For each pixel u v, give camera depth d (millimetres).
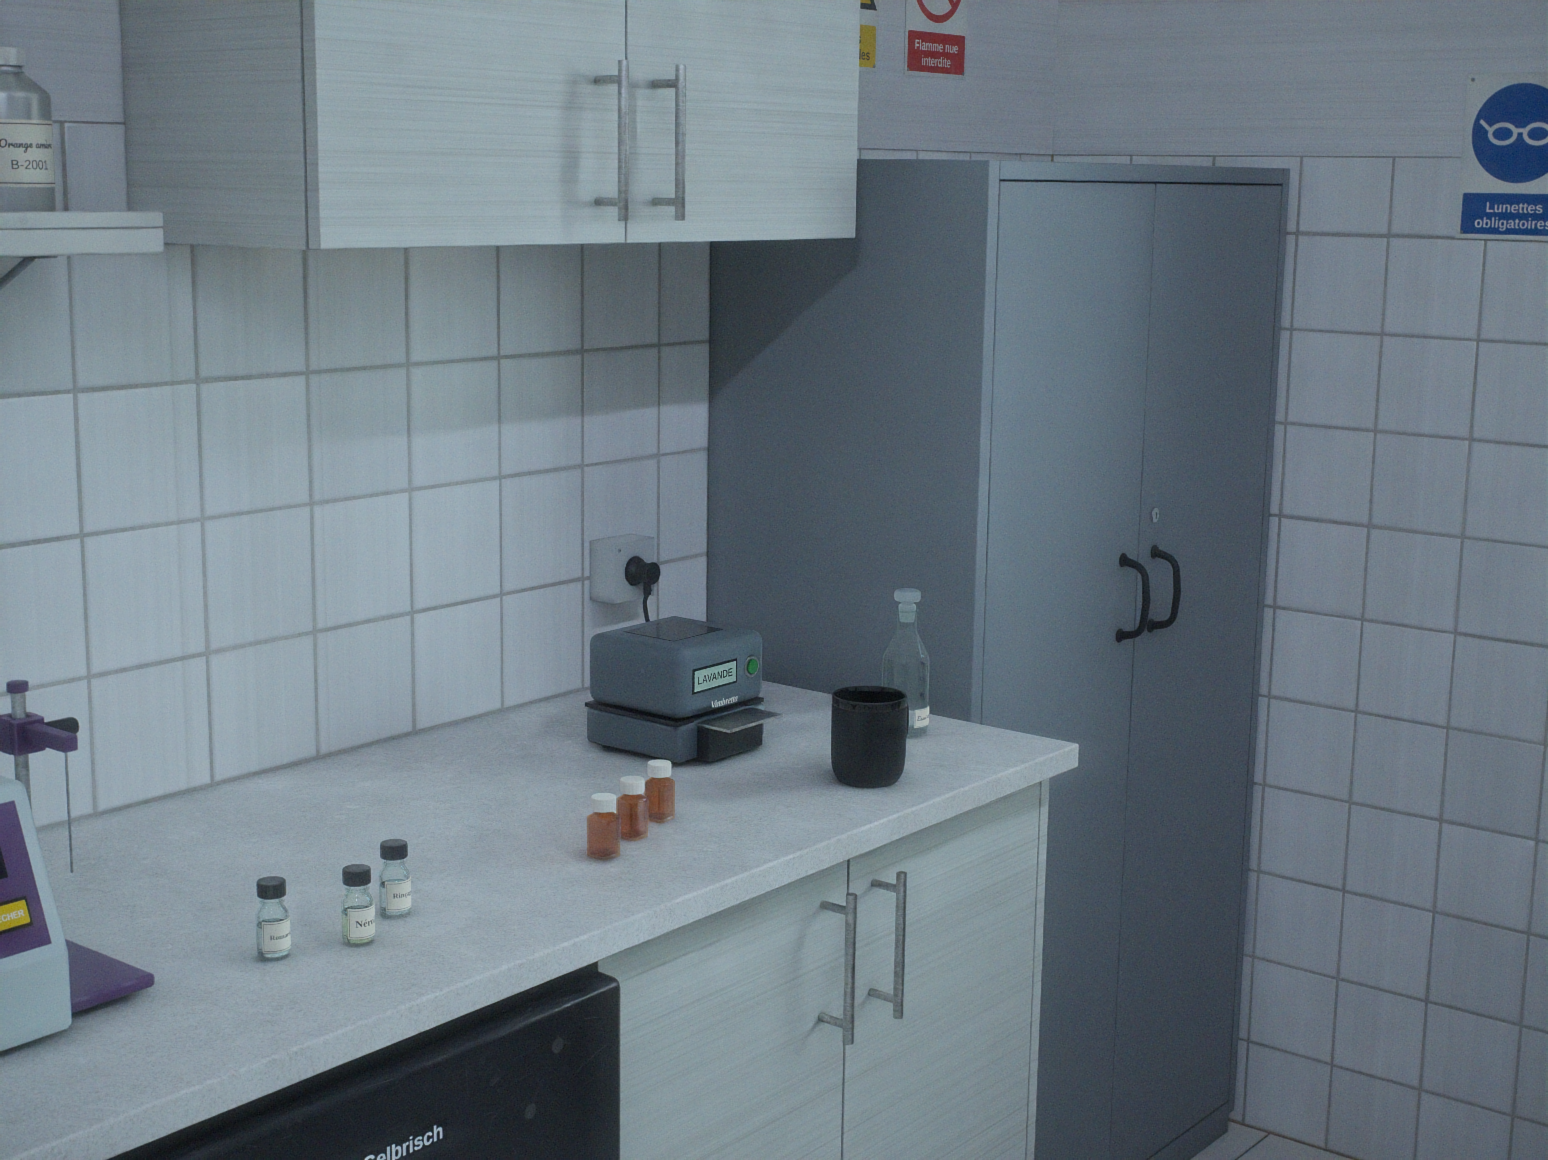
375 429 2473
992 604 2741
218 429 2298
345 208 2013
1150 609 3088
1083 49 3503
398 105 2048
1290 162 3307
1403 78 3177
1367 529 3313
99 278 2157
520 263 2623
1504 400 3150
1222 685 3311
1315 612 3387
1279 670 3439
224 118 2054
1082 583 2920
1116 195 2856
